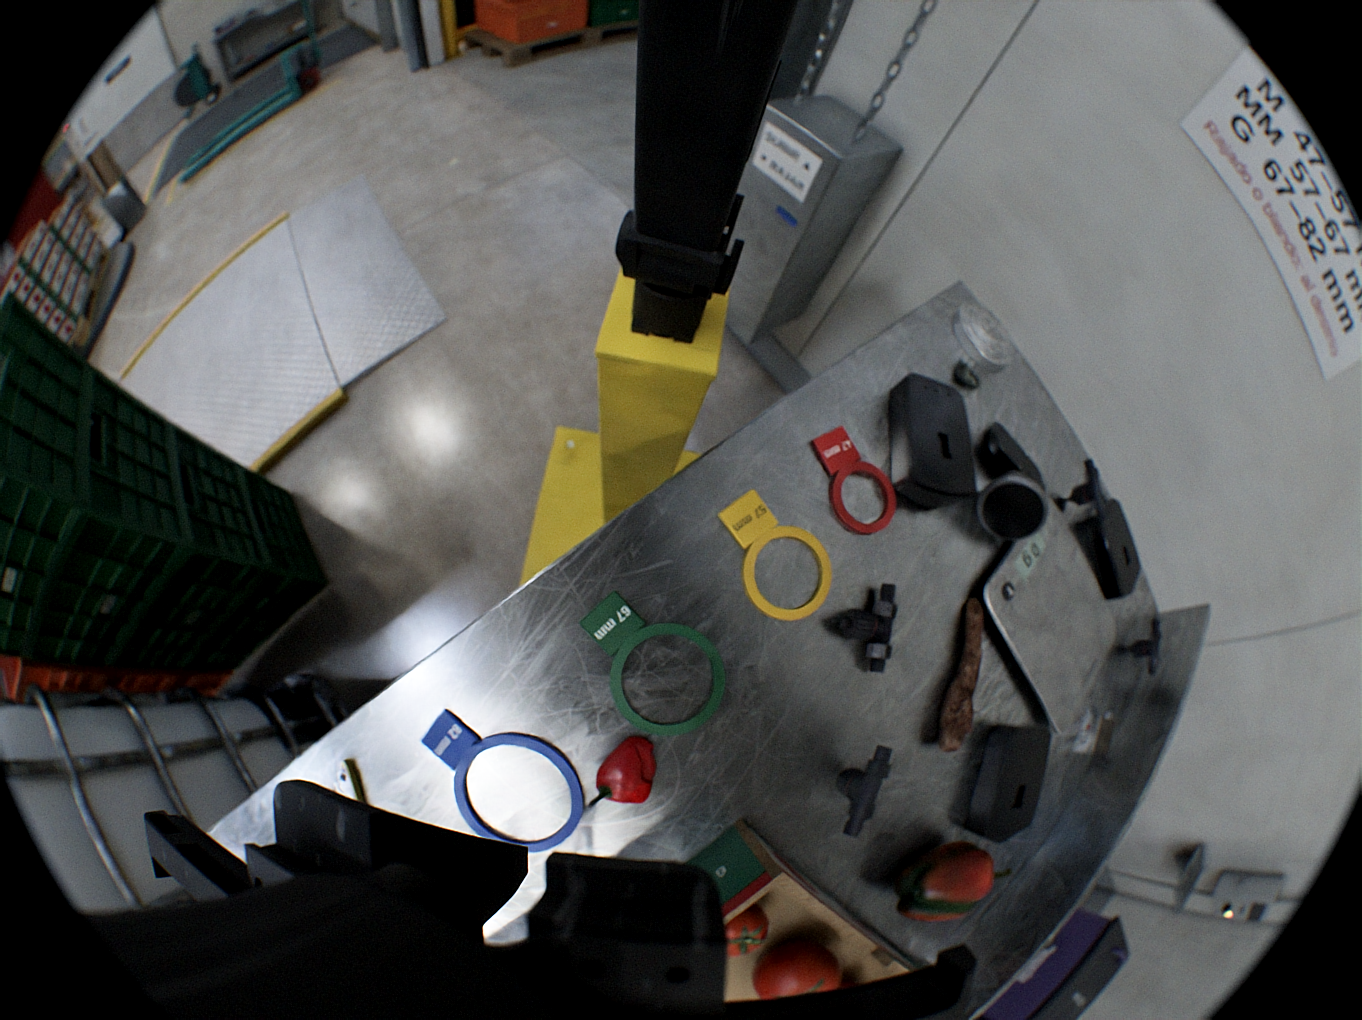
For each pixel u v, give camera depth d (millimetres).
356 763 268
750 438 384
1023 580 377
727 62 111
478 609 1146
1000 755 322
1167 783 675
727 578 353
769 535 360
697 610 343
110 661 391
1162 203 293
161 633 550
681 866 62
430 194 1469
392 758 276
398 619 1099
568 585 333
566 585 333
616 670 318
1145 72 164
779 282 878
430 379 1278
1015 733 323
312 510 1118
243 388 1119
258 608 856
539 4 1490
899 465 383
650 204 212
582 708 313
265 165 1428
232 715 576
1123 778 299
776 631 348
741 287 983
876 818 319
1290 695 264
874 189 716
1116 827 255
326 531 1114
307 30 1998
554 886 57
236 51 1400
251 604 827
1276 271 160
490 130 1620
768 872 223
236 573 704
